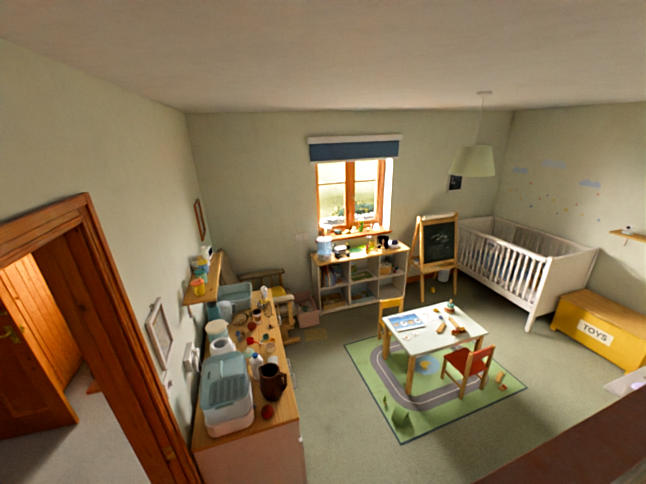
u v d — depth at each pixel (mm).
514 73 1110
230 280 2704
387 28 586
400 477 1843
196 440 1281
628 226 2603
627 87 1551
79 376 2699
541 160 3420
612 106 2679
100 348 846
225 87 1261
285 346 3027
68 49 636
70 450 2045
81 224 723
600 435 198
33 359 1942
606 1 467
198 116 2597
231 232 3106
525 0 464
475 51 779
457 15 525
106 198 891
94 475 1888
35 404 2086
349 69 975
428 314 2675
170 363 1239
